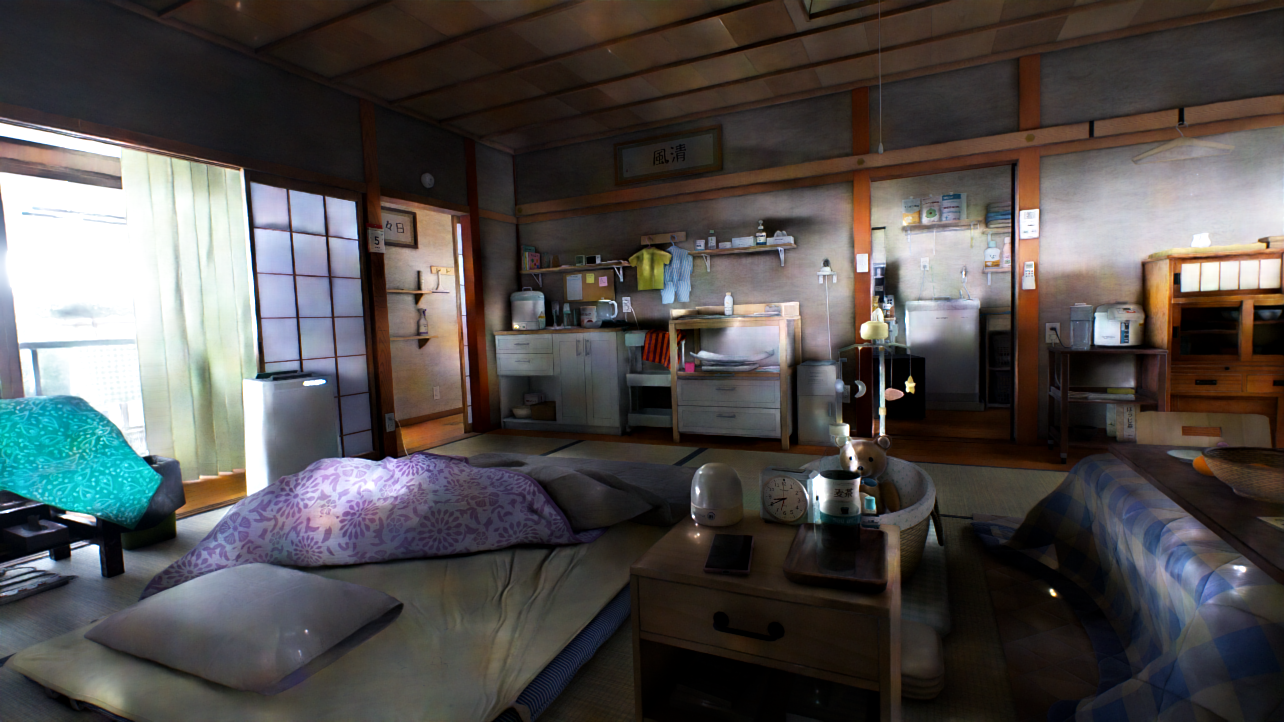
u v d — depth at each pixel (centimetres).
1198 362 294.4
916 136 377.5
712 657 109.3
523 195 513.4
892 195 562.4
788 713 90.2
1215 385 292.3
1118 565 154.3
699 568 94.3
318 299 352.3
